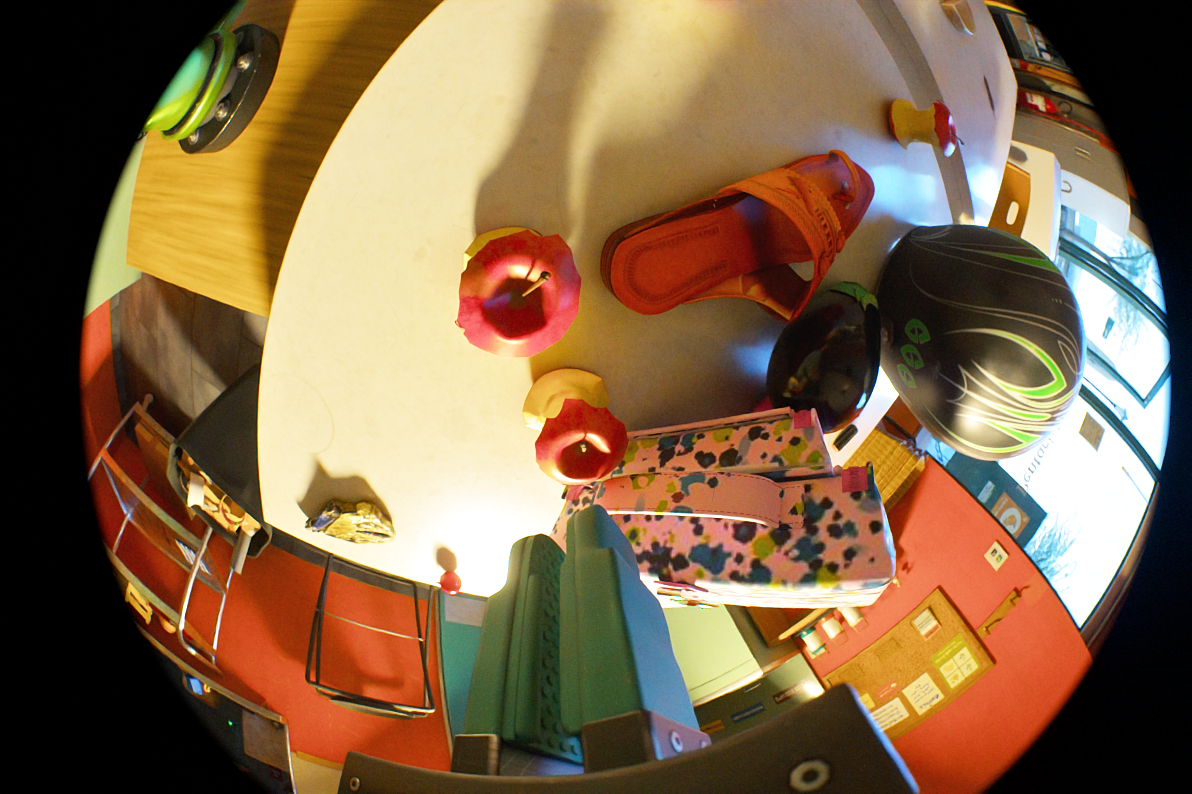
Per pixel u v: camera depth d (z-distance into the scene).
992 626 0.576
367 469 0.224
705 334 0.260
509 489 0.279
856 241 0.261
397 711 0.612
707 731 1.330
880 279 0.288
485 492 0.272
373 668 0.874
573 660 0.050
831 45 0.150
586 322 0.226
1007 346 0.146
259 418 0.165
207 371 0.570
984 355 0.166
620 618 0.056
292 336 0.155
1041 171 0.277
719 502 0.155
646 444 0.254
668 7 0.123
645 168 0.184
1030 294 0.125
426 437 0.229
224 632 0.366
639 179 0.187
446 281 0.182
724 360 0.280
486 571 0.332
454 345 0.204
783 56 0.155
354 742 0.474
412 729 0.727
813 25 0.138
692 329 0.254
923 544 1.119
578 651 0.051
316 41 0.112
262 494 0.191
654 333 0.246
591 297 0.218
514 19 0.109
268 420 0.170
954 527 1.018
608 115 0.160
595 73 0.143
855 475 0.144
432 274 0.177
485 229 0.175
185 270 0.151
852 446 0.455
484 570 0.330
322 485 0.214
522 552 0.091
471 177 0.157
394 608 1.233
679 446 0.234
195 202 0.121
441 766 0.629
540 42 0.123
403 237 0.160
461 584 0.306
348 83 0.170
